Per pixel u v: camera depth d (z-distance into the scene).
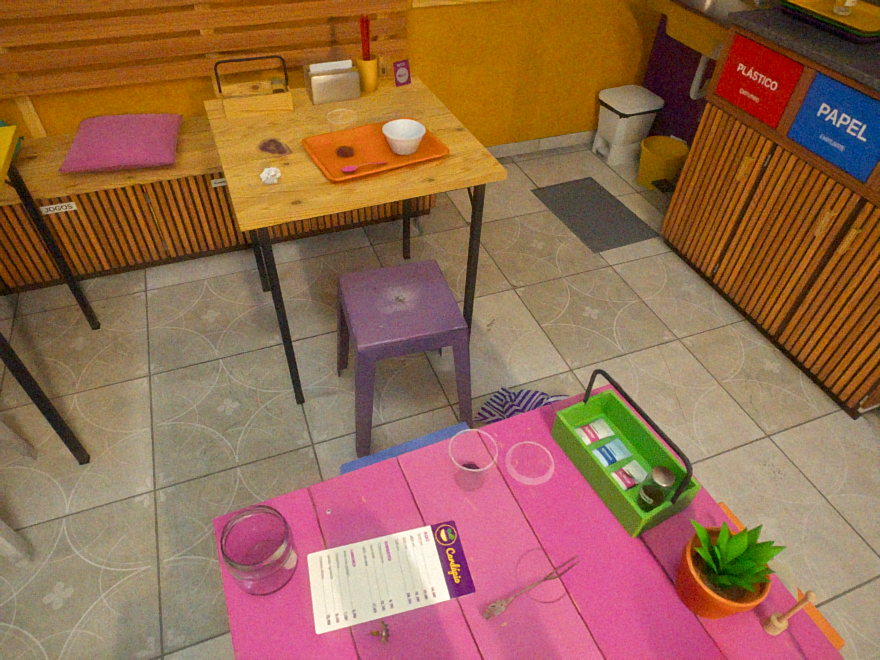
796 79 1.774
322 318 2.190
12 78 2.072
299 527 0.818
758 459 1.800
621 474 0.879
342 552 0.793
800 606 0.682
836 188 1.732
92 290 2.265
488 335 2.151
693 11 2.206
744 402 1.960
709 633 0.735
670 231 2.463
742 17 1.882
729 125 2.043
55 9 1.972
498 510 0.845
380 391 1.950
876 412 1.947
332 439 1.811
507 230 2.629
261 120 1.701
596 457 0.844
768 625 0.730
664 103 2.993
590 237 2.600
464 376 1.669
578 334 2.169
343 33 2.359
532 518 0.838
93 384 1.935
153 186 2.110
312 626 0.726
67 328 2.116
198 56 2.262
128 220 2.163
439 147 1.585
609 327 2.200
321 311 2.217
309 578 0.768
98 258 2.222
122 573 1.499
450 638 0.721
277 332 2.131
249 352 2.058
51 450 1.752
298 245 2.506
